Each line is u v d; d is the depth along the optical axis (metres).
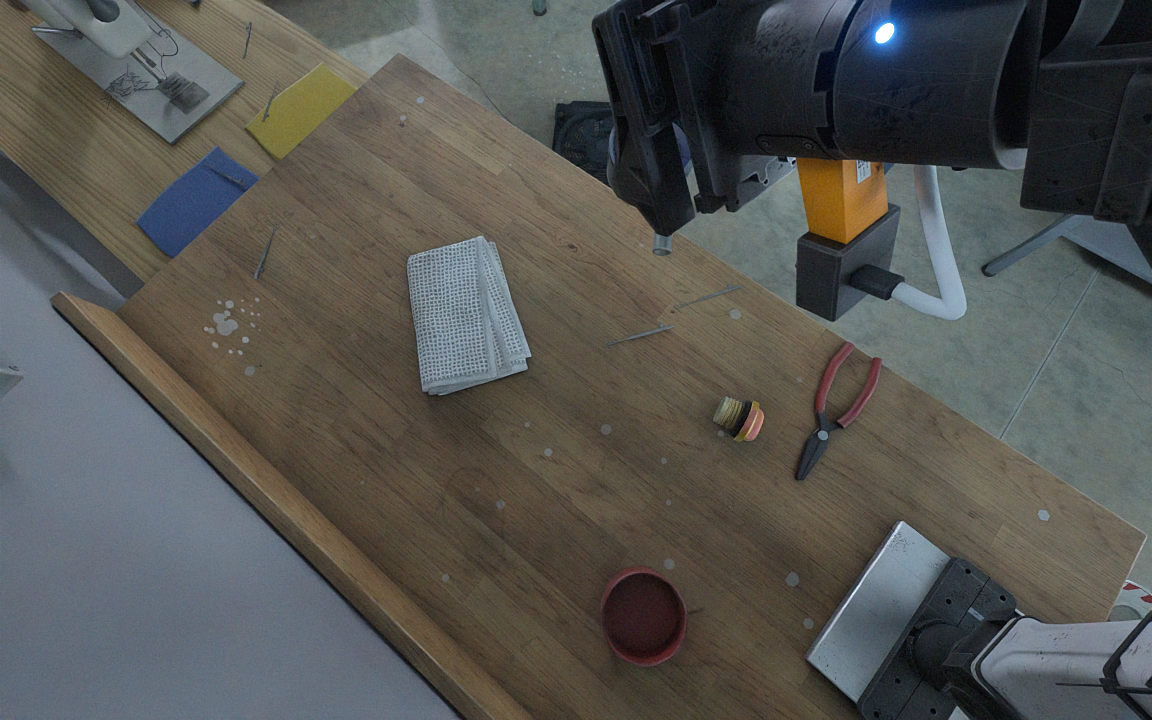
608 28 0.189
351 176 0.721
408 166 0.722
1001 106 0.127
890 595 0.525
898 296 0.208
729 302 0.640
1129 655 0.250
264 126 0.902
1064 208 0.117
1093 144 0.105
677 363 0.620
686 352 0.624
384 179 0.717
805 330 0.625
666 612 0.539
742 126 0.197
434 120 0.743
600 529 0.569
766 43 0.176
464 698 0.466
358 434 0.613
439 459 0.600
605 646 0.535
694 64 0.191
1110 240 1.294
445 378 0.608
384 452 0.605
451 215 0.695
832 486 0.571
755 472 0.579
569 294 0.653
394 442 0.608
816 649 0.514
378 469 0.600
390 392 0.626
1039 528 0.548
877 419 0.590
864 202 0.204
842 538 0.555
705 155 0.212
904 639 0.504
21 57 0.981
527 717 0.509
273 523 0.519
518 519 0.576
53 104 0.943
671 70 0.198
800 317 0.630
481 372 0.608
